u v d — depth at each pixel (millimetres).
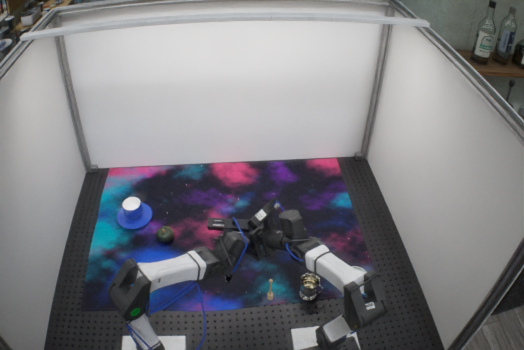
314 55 1721
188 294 1427
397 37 1603
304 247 1130
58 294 1360
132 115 1779
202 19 1227
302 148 2017
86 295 1375
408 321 1369
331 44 1698
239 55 1679
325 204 1818
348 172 1993
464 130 1171
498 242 1005
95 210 1711
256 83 1770
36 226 1276
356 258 1591
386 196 1833
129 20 1210
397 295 1458
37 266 1245
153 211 1731
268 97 1820
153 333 1061
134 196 1794
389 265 1568
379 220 1755
